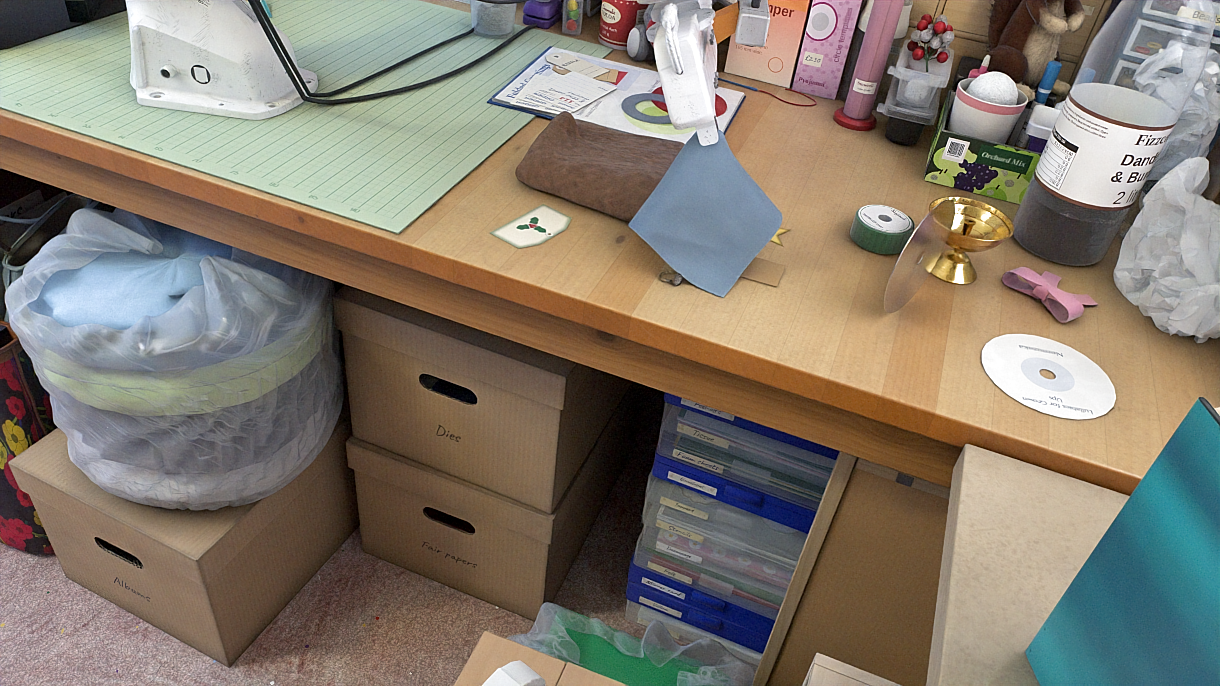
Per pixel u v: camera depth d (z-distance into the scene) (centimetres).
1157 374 85.2
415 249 89.9
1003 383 81.6
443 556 142.7
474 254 89.6
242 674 132.2
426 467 131.9
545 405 115.0
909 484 93.8
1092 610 54.6
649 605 141.5
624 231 95.8
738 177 86.8
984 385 81.3
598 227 95.9
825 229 100.3
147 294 108.2
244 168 97.6
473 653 83.3
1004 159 107.1
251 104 107.4
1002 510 72.0
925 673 113.5
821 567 108.3
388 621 141.3
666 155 105.2
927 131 123.8
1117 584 52.4
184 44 104.0
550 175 98.2
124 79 111.4
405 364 121.1
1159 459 49.8
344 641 137.9
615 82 124.2
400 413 127.5
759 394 87.7
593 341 91.9
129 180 104.8
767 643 122.5
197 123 104.5
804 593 112.7
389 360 121.9
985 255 99.3
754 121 120.8
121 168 99.6
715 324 84.5
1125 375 84.6
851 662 118.0
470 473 128.8
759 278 91.1
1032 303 92.7
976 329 88.1
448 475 131.1
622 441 161.7
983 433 77.1
